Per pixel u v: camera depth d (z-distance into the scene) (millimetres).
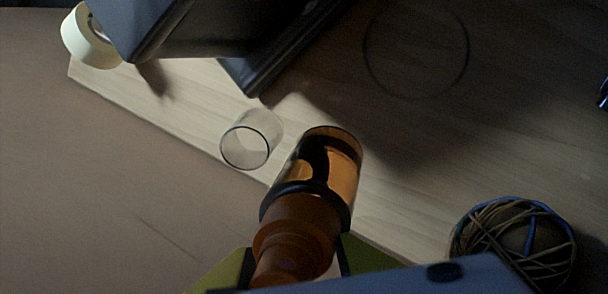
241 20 297
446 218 314
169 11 241
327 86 337
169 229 291
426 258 324
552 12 266
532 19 272
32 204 270
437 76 303
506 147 291
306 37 325
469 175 303
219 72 376
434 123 308
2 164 297
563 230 260
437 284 85
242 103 370
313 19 315
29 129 349
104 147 360
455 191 309
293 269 140
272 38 327
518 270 236
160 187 332
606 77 255
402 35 309
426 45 303
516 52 279
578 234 278
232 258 158
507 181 293
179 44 276
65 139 353
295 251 147
